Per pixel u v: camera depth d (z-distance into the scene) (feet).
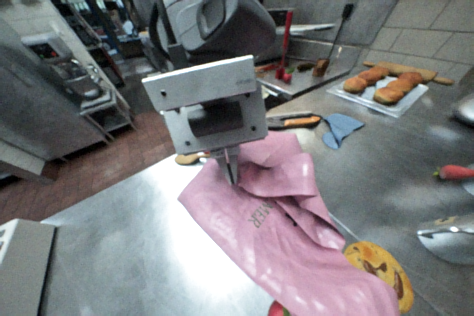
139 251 0.768
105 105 5.102
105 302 0.628
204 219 0.610
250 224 0.620
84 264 0.734
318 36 3.087
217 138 0.535
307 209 0.669
